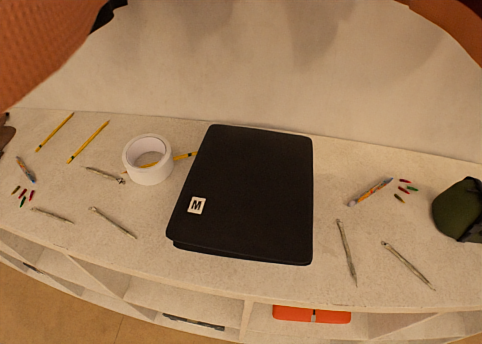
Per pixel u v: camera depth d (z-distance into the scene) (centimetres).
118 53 54.0
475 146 53.5
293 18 43.3
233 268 39.2
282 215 40.4
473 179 38.7
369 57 45.5
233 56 51.2
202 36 48.9
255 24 45.5
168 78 57.4
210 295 69.9
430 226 43.8
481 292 33.4
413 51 42.2
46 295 101.6
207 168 46.9
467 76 42.1
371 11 39.1
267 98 57.3
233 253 39.5
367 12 39.4
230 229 38.6
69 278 69.9
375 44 43.4
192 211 40.3
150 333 95.9
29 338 85.9
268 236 38.1
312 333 62.3
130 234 41.9
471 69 40.7
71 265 73.0
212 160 48.2
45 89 64.9
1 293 97.7
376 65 46.4
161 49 52.2
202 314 66.0
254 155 49.3
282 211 40.9
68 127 63.3
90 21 5.9
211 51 51.1
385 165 55.1
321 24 43.1
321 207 47.3
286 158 48.8
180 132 61.5
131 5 45.3
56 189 48.6
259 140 52.3
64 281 86.9
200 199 41.9
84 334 92.0
